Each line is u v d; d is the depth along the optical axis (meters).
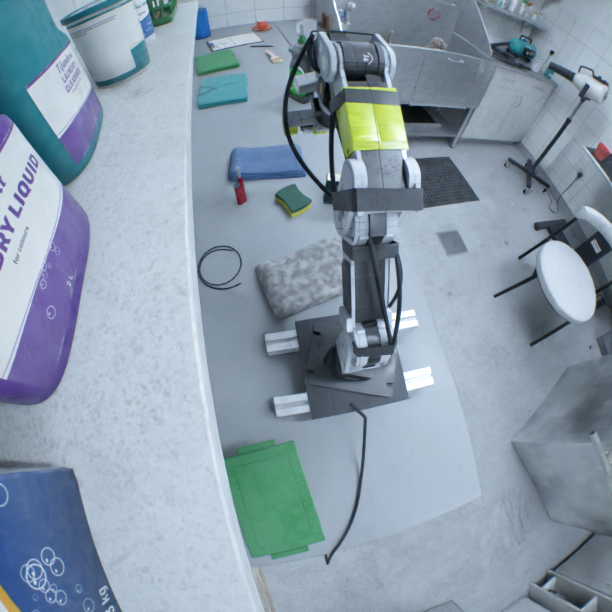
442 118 2.101
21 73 0.112
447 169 2.051
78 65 0.187
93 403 0.148
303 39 0.738
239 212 0.763
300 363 0.614
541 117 1.792
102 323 0.167
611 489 0.575
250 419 0.570
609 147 1.210
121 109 0.264
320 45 0.265
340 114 0.280
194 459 0.139
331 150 0.334
